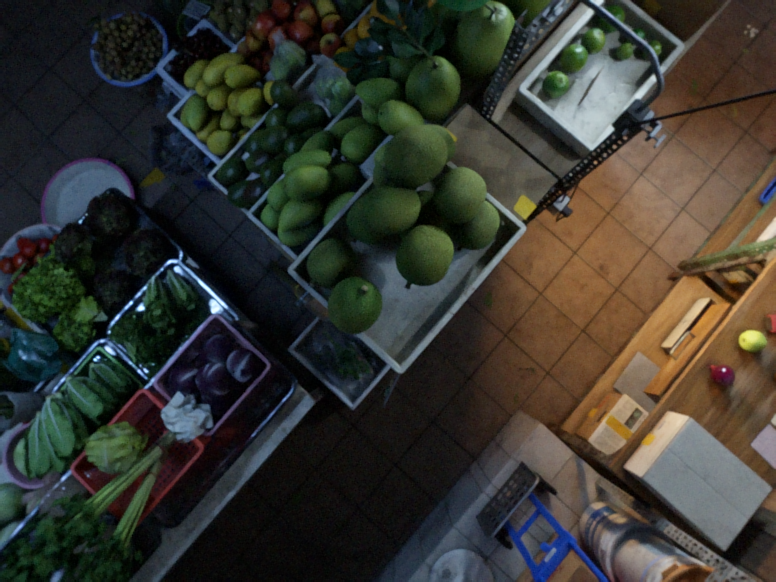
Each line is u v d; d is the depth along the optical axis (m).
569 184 1.346
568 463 2.130
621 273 2.625
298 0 1.986
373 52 1.395
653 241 2.645
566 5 1.083
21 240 2.331
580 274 2.625
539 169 1.279
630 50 1.332
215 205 2.676
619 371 2.410
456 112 1.317
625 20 1.383
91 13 2.807
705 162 2.695
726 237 2.513
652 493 1.732
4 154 2.714
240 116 1.990
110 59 2.385
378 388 2.563
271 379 1.647
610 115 1.353
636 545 1.691
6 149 2.717
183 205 2.676
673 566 1.461
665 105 2.731
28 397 1.943
